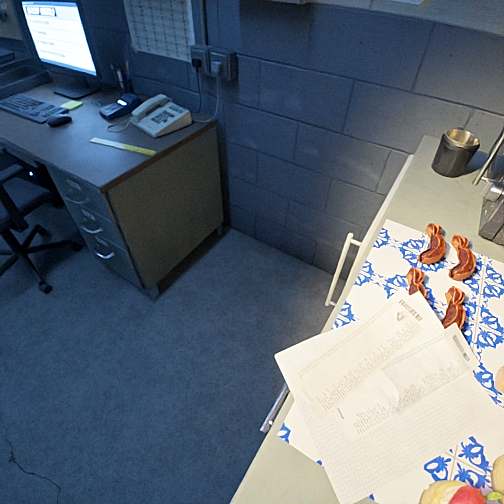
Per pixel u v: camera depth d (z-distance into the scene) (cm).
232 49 126.2
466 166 90.2
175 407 126.6
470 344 50.5
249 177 166.0
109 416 123.3
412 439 40.6
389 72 101.2
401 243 66.8
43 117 139.2
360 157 125.0
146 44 148.1
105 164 115.0
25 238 176.6
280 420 42.1
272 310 160.3
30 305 158.0
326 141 128.8
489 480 37.0
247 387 133.0
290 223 170.6
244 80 132.0
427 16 86.7
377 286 58.5
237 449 116.8
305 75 116.8
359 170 128.8
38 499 102.0
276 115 134.1
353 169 130.0
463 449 39.7
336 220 151.7
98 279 171.1
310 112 124.8
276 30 112.3
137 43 150.7
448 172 84.5
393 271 61.2
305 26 106.2
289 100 126.5
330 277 176.6
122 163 115.8
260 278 174.7
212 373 136.8
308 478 37.6
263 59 121.8
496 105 90.7
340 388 45.0
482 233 66.3
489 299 56.9
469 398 44.4
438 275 60.7
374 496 36.2
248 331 151.6
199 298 164.3
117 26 150.9
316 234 165.0
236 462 113.8
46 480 106.6
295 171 147.0
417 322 50.4
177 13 129.1
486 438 40.6
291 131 134.9
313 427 41.5
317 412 42.7
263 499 36.0
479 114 94.6
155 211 135.3
